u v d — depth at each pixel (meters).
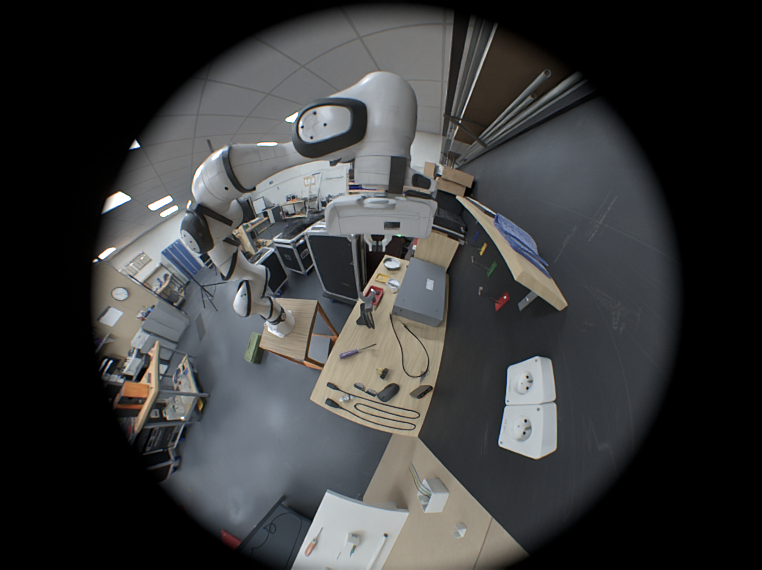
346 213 0.194
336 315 1.565
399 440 0.591
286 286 1.755
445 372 0.479
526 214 0.172
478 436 0.129
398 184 0.135
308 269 1.809
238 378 0.745
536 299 0.151
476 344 0.349
